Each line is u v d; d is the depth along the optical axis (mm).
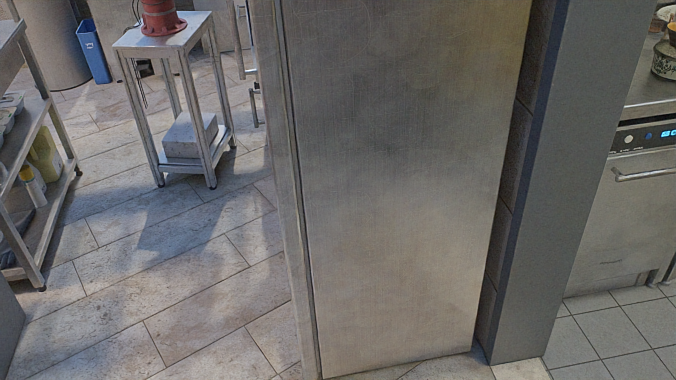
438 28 1154
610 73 1243
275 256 2395
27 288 2312
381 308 1689
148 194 2789
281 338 2051
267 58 1125
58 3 3502
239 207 2674
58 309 2216
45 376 1967
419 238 1531
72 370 1982
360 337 1760
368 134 1286
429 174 1395
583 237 1853
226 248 2449
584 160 1394
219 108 3462
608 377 1861
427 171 1388
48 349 2060
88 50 3641
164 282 2303
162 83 3777
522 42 1212
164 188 2823
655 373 1865
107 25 3535
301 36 1110
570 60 1202
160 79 3828
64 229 2603
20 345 2080
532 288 1683
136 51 2350
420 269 1612
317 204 1387
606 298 2128
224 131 2955
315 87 1186
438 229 1523
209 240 2501
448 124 1311
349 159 1320
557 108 1276
